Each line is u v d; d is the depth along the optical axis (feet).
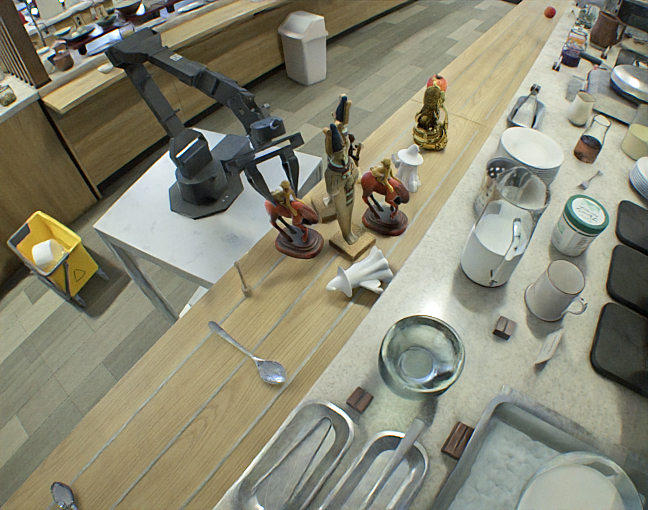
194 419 1.882
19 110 4.727
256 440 1.813
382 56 10.377
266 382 2.022
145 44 2.161
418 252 2.359
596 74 3.639
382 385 1.832
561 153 2.554
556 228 2.280
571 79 3.952
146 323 5.128
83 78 5.260
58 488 1.563
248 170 2.154
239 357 2.121
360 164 3.170
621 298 1.998
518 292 2.134
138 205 3.144
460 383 1.811
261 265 2.539
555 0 7.124
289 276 2.475
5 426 4.007
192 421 1.875
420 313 2.086
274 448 1.609
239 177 3.263
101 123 6.149
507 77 4.245
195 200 3.013
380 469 1.560
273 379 2.000
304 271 2.497
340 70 9.802
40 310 5.262
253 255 2.595
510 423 1.636
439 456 1.584
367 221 2.702
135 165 7.479
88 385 4.492
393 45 10.938
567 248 2.226
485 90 4.004
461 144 3.328
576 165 2.887
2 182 4.969
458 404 1.741
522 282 2.178
